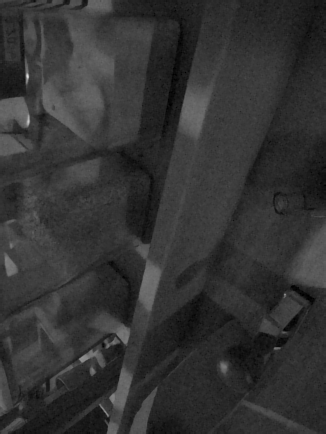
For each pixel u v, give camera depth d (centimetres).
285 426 38.1
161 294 31.8
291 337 31.3
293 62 24.2
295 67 24.7
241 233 33.3
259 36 19.6
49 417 49.8
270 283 32.9
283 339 29.1
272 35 20.5
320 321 30.4
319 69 23.6
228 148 24.7
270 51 21.3
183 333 45.0
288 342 33.8
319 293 29.5
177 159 23.3
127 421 51.3
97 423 159.2
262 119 25.8
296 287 30.8
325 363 31.5
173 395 30.6
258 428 41.6
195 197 25.5
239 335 36.7
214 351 34.6
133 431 32.3
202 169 23.8
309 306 29.4
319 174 26.1
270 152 28.3
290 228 29.4
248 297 35.5
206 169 24.2
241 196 31.8
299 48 23.6
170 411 29.7
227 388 32.3
